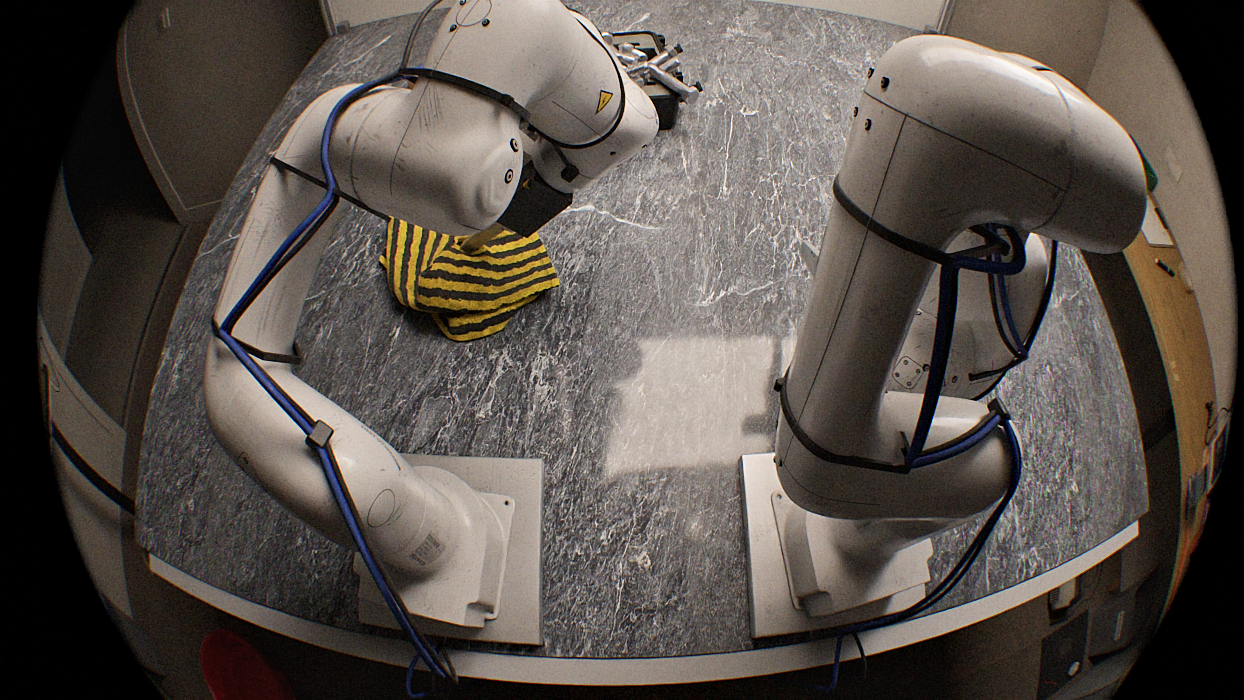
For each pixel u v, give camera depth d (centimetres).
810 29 108.0
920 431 23.3
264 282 26.6
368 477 27.3
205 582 45.0
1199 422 63.5
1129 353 132.6
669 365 63.4
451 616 39.9
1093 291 72.0
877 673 110.1
